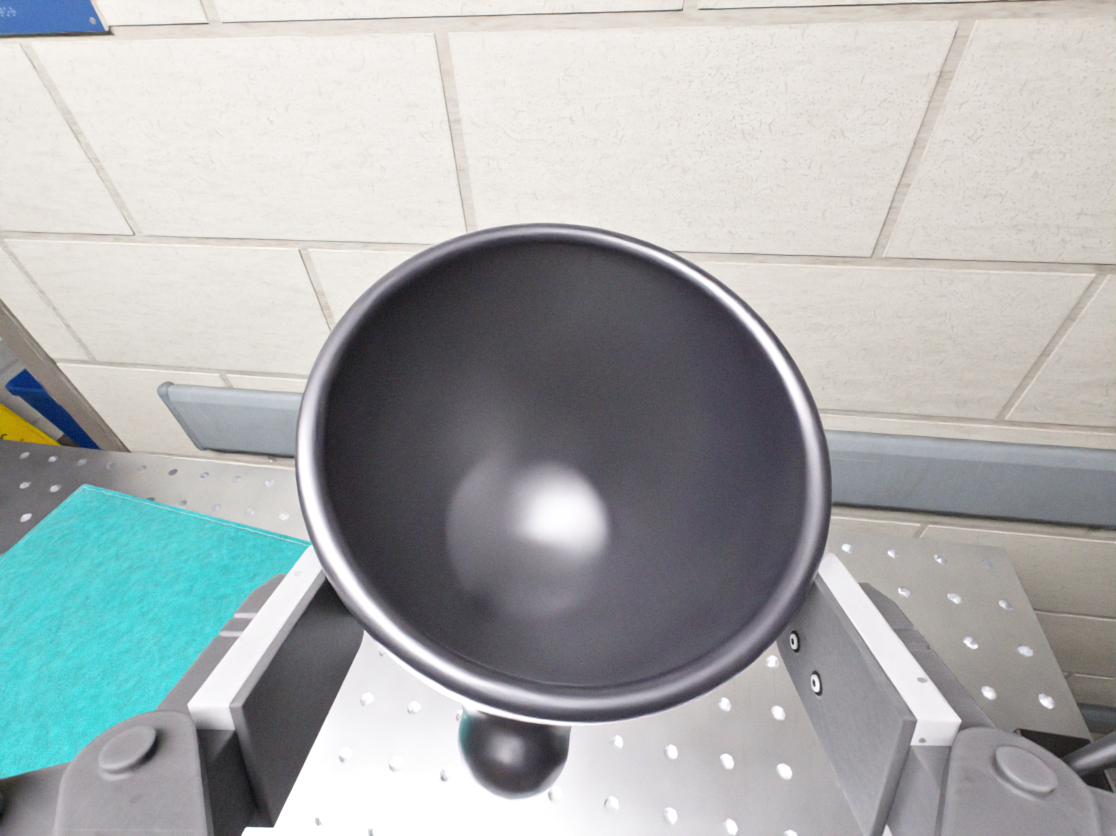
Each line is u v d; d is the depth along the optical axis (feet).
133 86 1.766
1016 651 1.887
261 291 2.261
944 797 0.186
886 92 1.484
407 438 0.462
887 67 1.446
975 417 2.174
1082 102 1.436
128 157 1.938
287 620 0.268
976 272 1.781
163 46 1.670
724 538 0.415
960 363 2.018
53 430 6.666
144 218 2.102
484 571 0.521
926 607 2.010
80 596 2.180
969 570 2.105
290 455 2.869
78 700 1.897
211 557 2.281
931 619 1.978
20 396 6.117
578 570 0.534
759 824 1.580
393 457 0.448
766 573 0.320
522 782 0.320
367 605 0.254
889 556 2.162
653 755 1.715
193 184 1.973
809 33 1.421
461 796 1.661
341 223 1.993
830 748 0.276
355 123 1.743
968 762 0.196
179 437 3.050
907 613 1.997
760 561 0.342
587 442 0.551
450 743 1.764
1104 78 1.396
